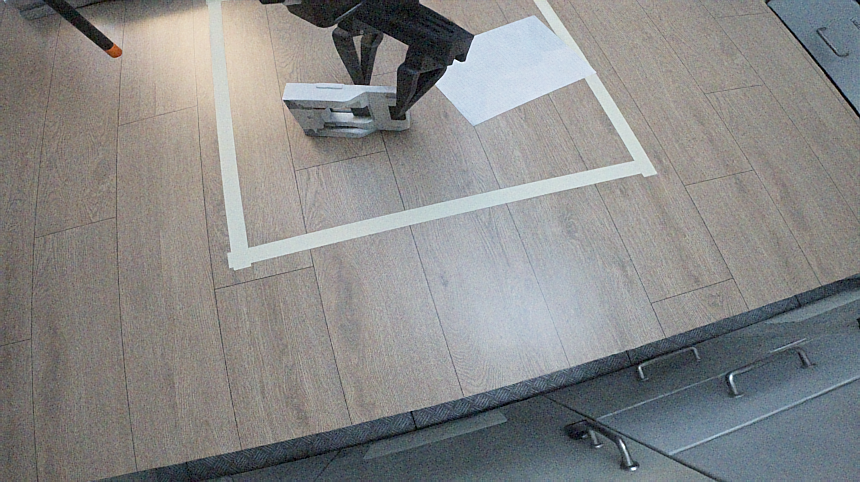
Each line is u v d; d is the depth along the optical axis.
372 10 0.272
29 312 0.364
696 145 0.437
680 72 0.474
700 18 0.509
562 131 0.439
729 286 0.383
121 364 0.350
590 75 0.467
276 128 0.436
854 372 0.464
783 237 0.401
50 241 0.390
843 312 0.800
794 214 0.411
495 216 0.404
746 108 0.458
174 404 0.340
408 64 0.306
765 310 1.114
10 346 0.353
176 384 0.346
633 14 0.507
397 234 0.396
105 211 0.402
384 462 0.712
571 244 0.395
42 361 0.349
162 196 0.408
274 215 0.402
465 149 0.429
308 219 0.400
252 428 0.335
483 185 0.415
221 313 0.368
